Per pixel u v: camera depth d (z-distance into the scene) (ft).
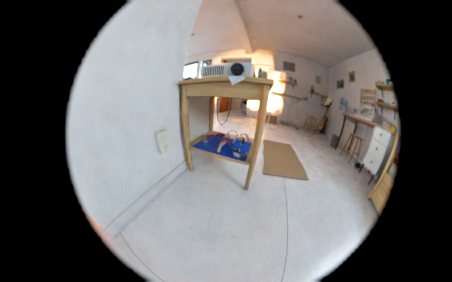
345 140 3.907
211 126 2.830
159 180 1.389
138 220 0.590
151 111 1.125
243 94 1.255
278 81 7.900
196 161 2.554
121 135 0.671
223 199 1.548
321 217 0.842
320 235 0.499
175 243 0.569
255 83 1.157
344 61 2.507
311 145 4.311
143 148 1.062
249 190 1.799
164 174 1.528
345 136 3.949
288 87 7.850
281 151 3.501
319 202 1.201
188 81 1.368
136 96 0.800
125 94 0.620
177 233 0.739
